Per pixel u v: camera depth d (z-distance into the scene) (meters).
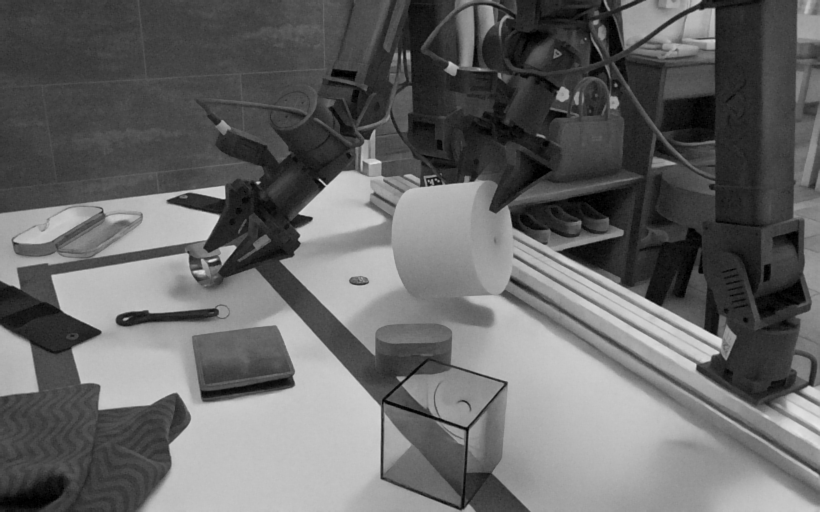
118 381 0.761
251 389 0.745
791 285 0.689
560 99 2.703
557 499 0.611
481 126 0.929
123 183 1.290
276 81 1.357
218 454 0.656
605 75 2.750
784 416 0.656
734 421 0.689
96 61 1.206
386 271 1.031
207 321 0.885
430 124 1.094
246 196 0.931
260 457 0.653
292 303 0.933
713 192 2.439
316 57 1.378
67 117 1.214
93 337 0.844
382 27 0.901
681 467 0.652
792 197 0.663
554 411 0.727
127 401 0.728
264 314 0.904
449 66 0.818
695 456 0.667
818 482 0.621
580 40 2.657
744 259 0.658
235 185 0.934
